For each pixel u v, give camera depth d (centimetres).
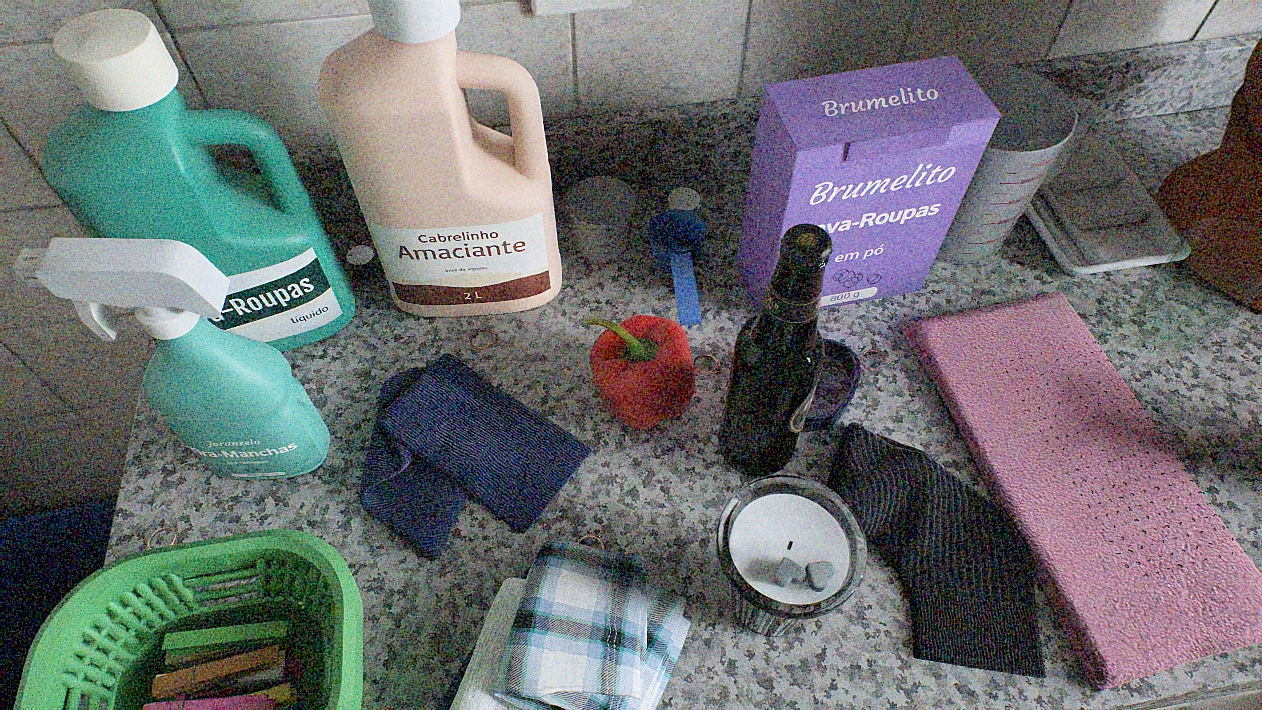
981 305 71.9
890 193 61.2
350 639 47.6
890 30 74.3
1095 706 53.0
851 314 71.4
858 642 55.1
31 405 94.8
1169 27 80.1
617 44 70.3
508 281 67.7
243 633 51.0
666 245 75.7
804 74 76.4
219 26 63.2
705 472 62.5
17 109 65.7
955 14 74.2
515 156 62.2
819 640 55.2
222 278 48.4
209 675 49.6
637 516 60.4
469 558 58.5
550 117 75.2
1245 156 67.9
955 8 73.7
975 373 66.4
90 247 45.4
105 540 117.2
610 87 73.7
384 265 66.8
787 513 51.6
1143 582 56.5
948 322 69.5
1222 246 71.9
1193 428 64.8
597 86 73.4
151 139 51.7
